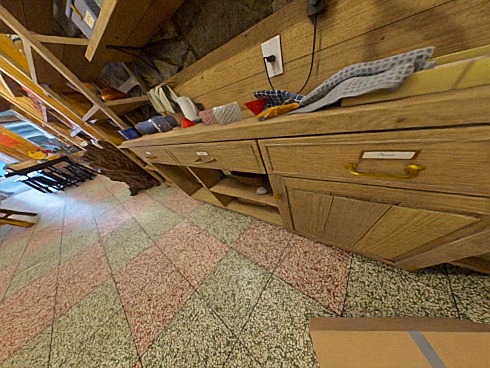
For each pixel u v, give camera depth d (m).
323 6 0.345
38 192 3.346
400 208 0.304
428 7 0.303
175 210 1.328
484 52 0.270
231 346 0.505
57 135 3.517
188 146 0.513
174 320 0.609
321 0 0.339
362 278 0.580
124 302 0.723
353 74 0.223
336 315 0.509
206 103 0.793
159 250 0.960
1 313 0.836
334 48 0.411
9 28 0.799
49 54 0.610
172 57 0.701
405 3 0.311
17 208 2.623
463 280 0.508
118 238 1.174
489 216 0.239
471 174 0.200
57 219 1.784
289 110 0.315
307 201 0.449
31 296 0.888
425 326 0.334
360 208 0.363
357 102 0.222
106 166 1.482
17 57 1.202
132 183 1.812
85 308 0.744
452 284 0.506
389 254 0.485
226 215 1.101
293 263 0.691
